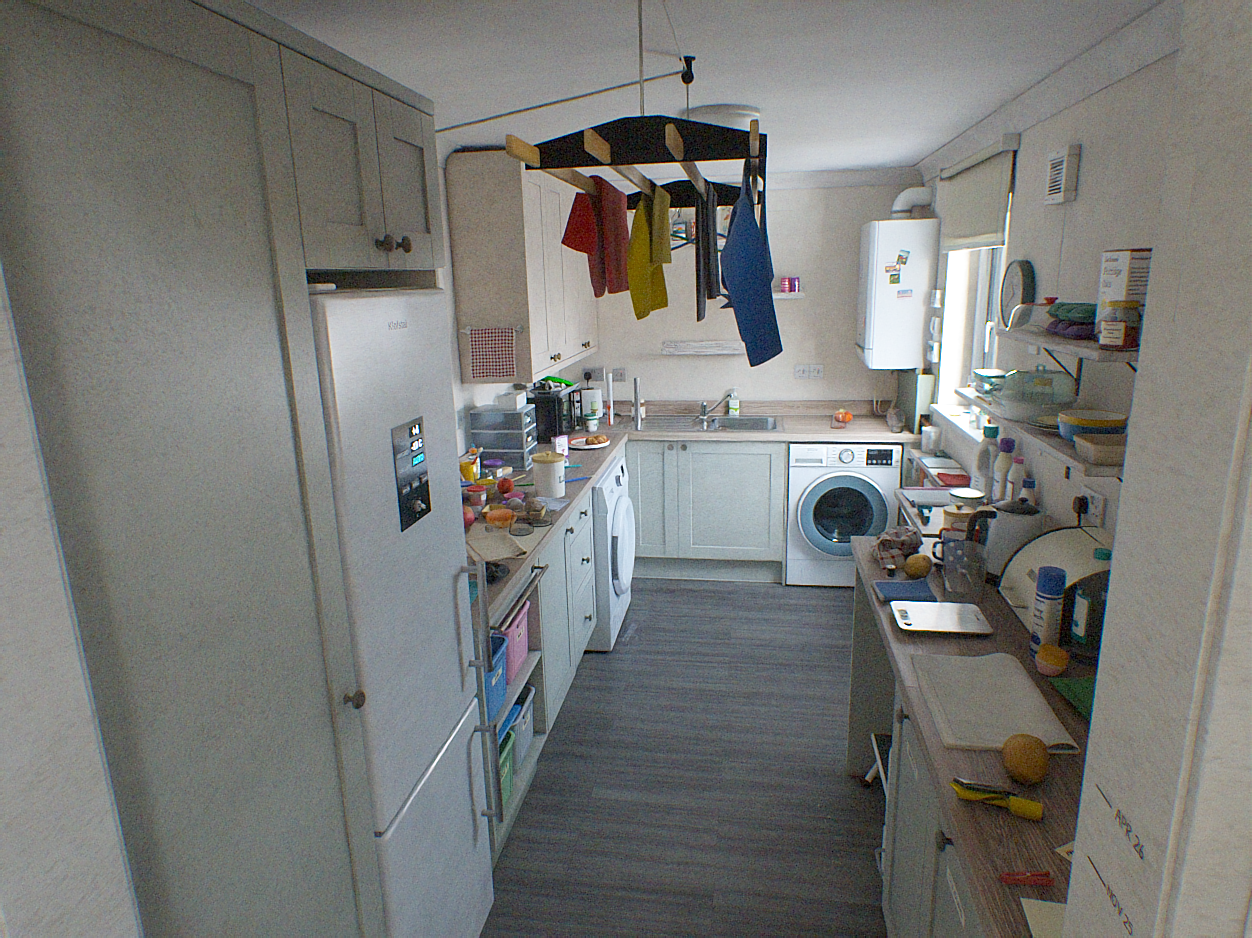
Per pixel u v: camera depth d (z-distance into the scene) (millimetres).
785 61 2093
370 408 1465
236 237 1104
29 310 791
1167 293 493
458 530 1912
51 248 814
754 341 1327
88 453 863
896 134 3289
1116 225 2058
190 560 1022
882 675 2690
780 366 4788
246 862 1144
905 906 1769
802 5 1654
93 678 864
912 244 4058
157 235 958
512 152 1148
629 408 4985
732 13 1693
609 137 1259
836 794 2699
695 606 4253
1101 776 578
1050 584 1698
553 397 4106
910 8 1692
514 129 2948
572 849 2474
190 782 1027
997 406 2620
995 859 1171
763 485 4379
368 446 1459
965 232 3464
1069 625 1803
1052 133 2511
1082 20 1809
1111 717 563
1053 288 2486
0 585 664
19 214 778
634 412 4519
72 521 844
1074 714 1541
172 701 993
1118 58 2008
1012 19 1787
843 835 2503
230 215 1091
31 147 790
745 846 2467
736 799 2688
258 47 1135
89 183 860
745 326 1320
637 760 2918
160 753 974
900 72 2245
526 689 2762
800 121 2944
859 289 4485
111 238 890
